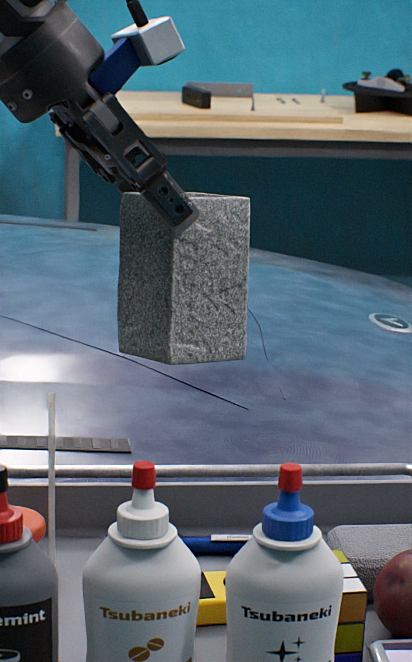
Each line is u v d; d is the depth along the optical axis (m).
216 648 1.140
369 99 4.136
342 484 1.344
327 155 3.919
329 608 0.967
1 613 0.937
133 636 0.958
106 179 1.102
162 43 1.008
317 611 0.963
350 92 4.458
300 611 0.959
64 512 1.325
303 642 0.967
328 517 1.352
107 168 1.019
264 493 1.339
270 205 4.528
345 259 4.598
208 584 1.193
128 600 0.950
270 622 0.960
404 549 1.224
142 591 0.948
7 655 0.946
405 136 3.887
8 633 0.942
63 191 4.453
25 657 0.950
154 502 0.958
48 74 1.000
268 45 4.395
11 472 1.376
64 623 1.170
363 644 1.089
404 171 4.541
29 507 1.320
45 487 1.316
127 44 1.034
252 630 0.965
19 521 0.942
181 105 4.016
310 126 3.871
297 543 0.952
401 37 4.428
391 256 4.610
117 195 4.472
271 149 3.900
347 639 1.084
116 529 0.963
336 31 4.404
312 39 4.403
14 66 0.998
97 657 0.969
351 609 1.078
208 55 4.386
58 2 0.999
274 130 3.848
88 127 0.988
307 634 0.966
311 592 0.957
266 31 4.383
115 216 4.489
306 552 0.958
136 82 4.386
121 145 0.987
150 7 4.330
